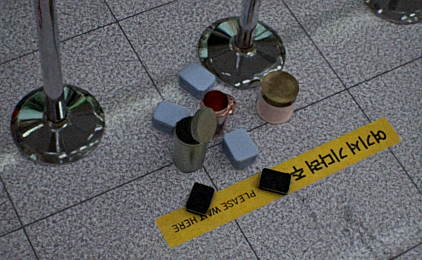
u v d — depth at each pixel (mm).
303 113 2914
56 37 2384
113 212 2648
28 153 2708
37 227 2596
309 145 2847
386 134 2899
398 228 2709
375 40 3119
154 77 2937
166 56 2990
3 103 2824
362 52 3083
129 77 2927
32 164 2711
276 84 2810
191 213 2670
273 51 3001
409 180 2809
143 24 3057
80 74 2915
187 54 3003
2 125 2778
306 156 2822
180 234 2628
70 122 2755
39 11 2269
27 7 3052
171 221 2649
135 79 2925
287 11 3153
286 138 2853
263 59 2973
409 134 2909
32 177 2686
